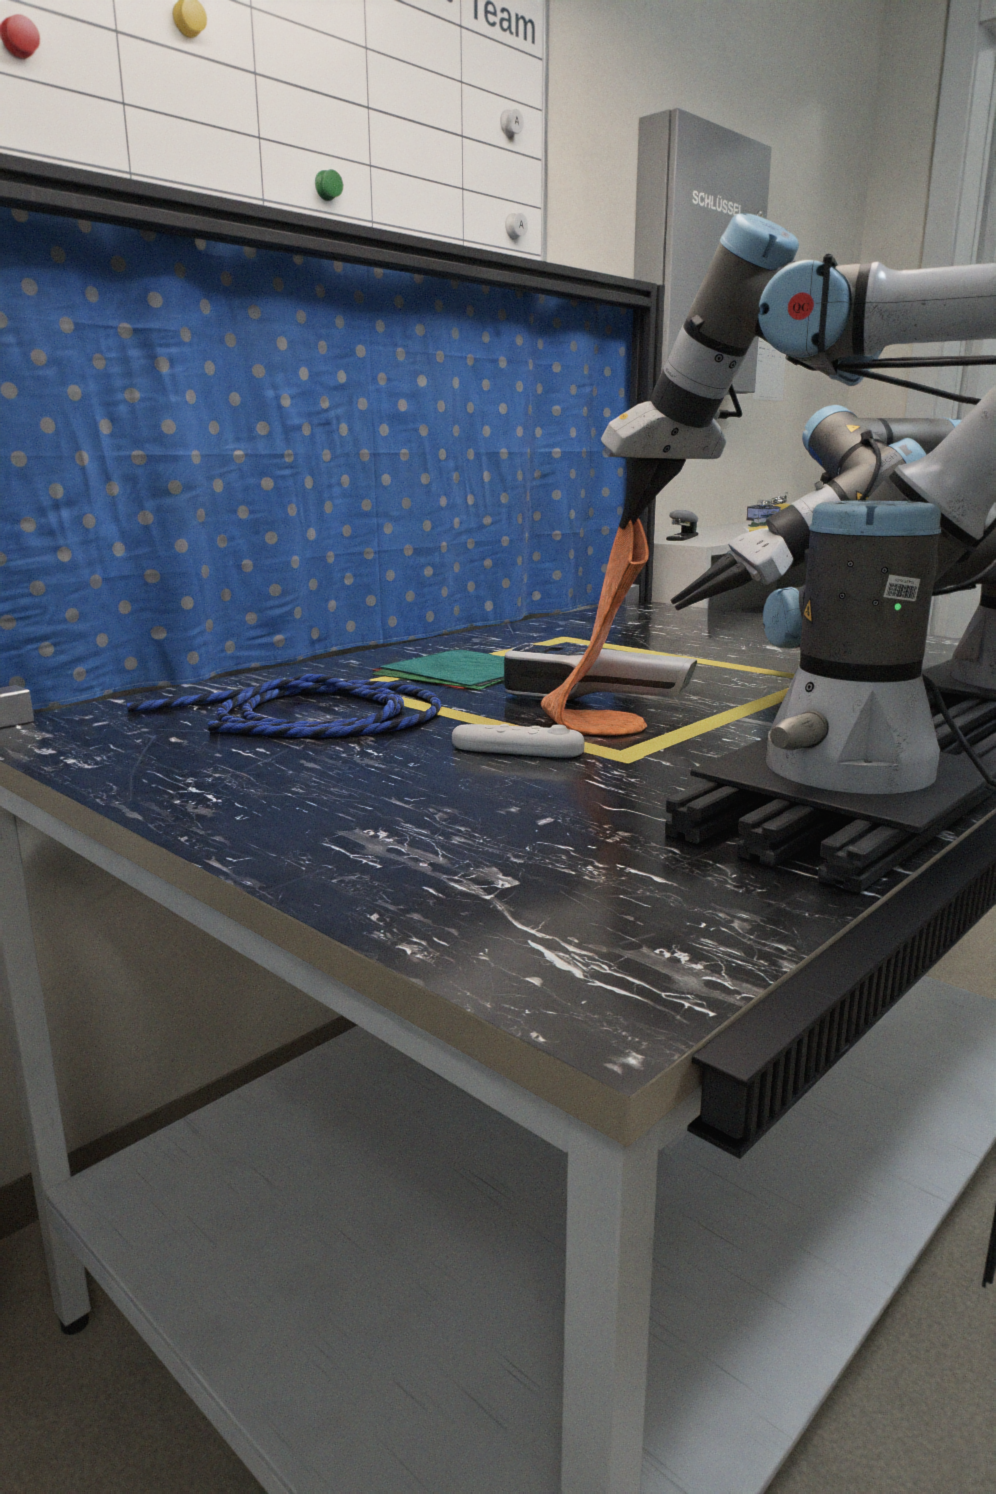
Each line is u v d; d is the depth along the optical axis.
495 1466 0.848
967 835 0.747
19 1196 1.396
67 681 1.128
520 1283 1.034
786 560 1.039
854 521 0.689
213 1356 0.952
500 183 1.656
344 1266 1.056
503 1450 0.861
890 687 0.713
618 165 1.882
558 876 0.668
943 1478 1.060
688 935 0.586
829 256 0.673
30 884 1.325
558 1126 0.493
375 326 1.358
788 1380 0.924
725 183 1.988
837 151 2.446
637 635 1.528
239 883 0.660
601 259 1.900
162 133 1.239
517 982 0.535
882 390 2.670
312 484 1.330
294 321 1.256
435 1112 1.301
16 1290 1.305
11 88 1.110
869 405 2.702
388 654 1.397
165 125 1.240
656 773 0.878
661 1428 0.880
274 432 1.264
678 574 1.908
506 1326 0.983
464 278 1.406
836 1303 1.007
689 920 0.604
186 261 1.134
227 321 1.197
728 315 0.829
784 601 1.195
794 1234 1.096
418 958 0.561
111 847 0.786
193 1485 1.058
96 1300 1.289
